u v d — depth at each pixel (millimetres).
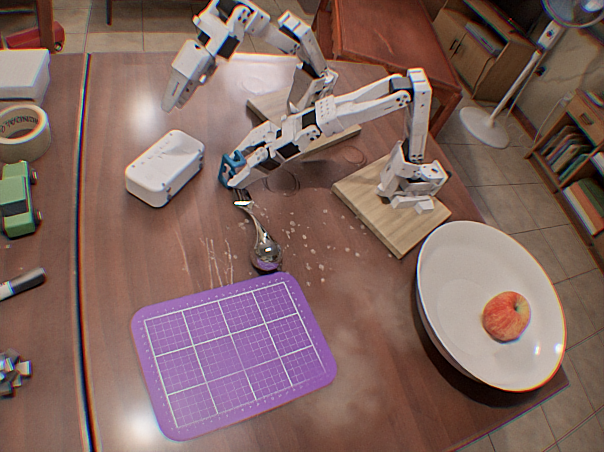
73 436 384
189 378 462
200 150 635
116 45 2018
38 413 385
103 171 605
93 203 566
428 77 1657
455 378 562
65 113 653
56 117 642
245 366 490
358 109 540
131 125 678
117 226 557
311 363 517
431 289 622
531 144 2673
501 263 676
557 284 1878
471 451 1247
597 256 2085
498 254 676
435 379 553
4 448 350
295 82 722
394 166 644
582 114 2036
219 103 775
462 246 673
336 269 620
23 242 497
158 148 611
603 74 2109
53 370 419
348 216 692
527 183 2338
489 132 2485
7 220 475
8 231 475
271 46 2405
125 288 507
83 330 460
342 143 805
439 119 1823
